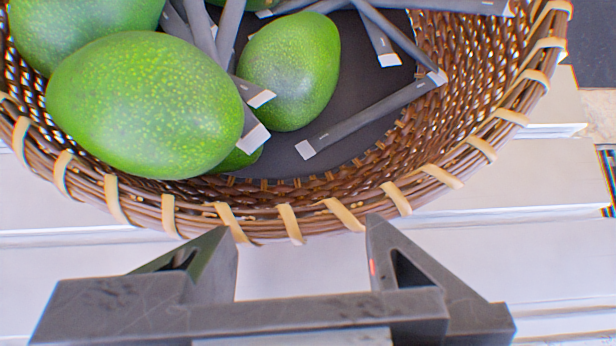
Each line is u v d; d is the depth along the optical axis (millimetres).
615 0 1489
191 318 84
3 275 225
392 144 259
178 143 138
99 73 135
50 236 245
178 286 90
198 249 122
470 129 194
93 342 83
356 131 258
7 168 243
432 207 258
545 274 251
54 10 167
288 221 146
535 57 173
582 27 1436
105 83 133
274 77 201
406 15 289
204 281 106
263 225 147
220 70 152
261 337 82
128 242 237
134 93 132
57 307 89
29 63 186
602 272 254
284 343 81
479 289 245
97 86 134
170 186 231
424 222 267
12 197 239
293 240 148
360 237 249
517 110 166
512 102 166
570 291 249
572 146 280
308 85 206
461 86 248
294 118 212
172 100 134
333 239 247
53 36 171
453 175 156
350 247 246
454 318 104
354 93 266
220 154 151
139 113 132
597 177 274
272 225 147
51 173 149
